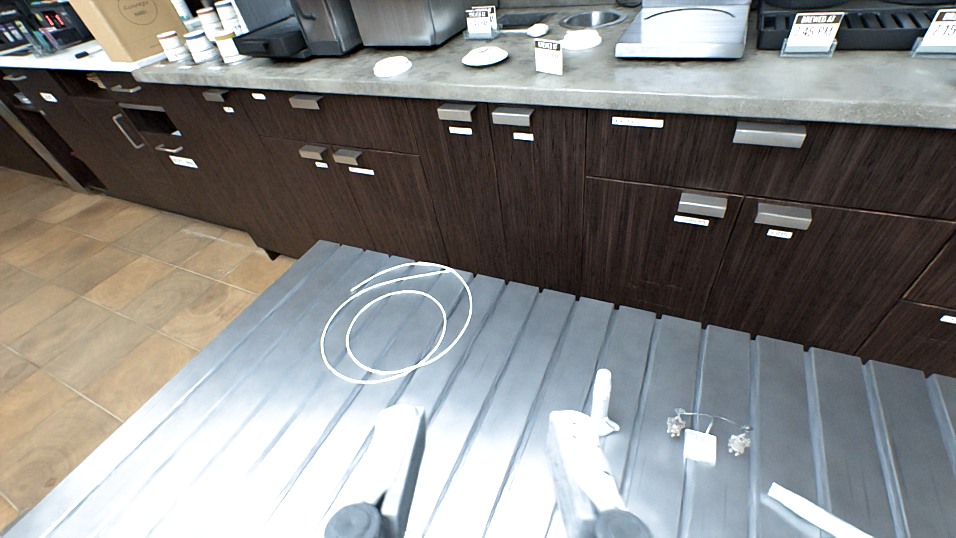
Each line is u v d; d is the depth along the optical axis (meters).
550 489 0.441
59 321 1.899
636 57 0.869
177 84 1.354
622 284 1.103
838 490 0.407
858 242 0.773
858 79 0.668
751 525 0.405
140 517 0.475
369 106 1.064
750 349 0.544
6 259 2.360
